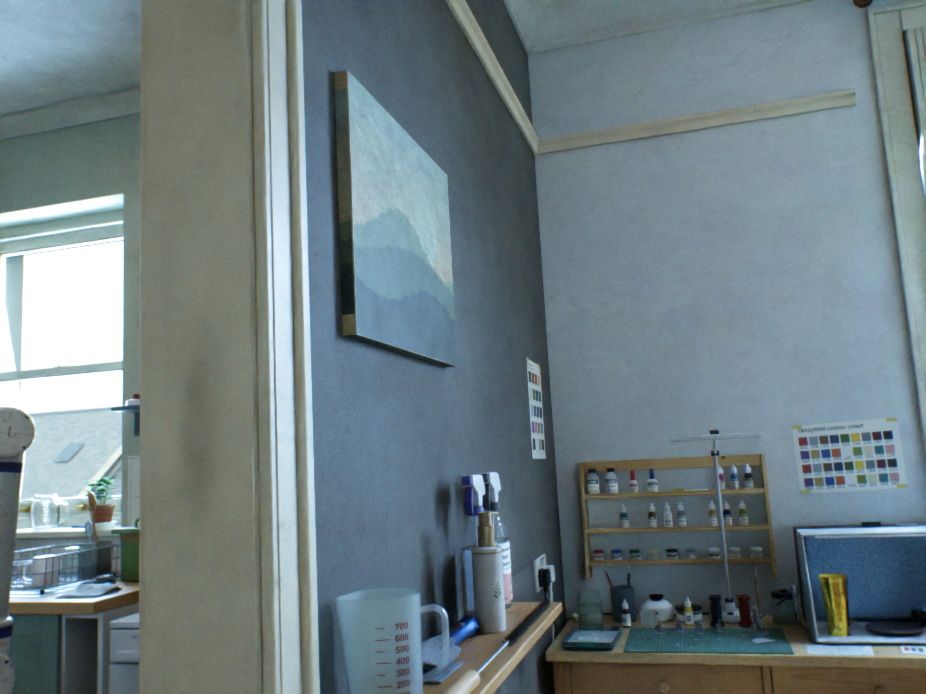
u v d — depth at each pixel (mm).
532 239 2711
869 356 2512
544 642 2313
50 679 2516
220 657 884
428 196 1548
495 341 2068
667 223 2738
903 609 2288
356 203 1199
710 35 2773
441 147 1749
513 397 2212
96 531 3202
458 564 1597
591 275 2791
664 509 2597
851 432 2498
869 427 2485
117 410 3099
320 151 1149
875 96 2598
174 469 928
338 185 1194
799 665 2008
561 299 2811
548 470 2612
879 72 2581
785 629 2296
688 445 2633
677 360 2675
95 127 3483
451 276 1650
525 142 2749
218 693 879
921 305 2473
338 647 1063
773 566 2461
